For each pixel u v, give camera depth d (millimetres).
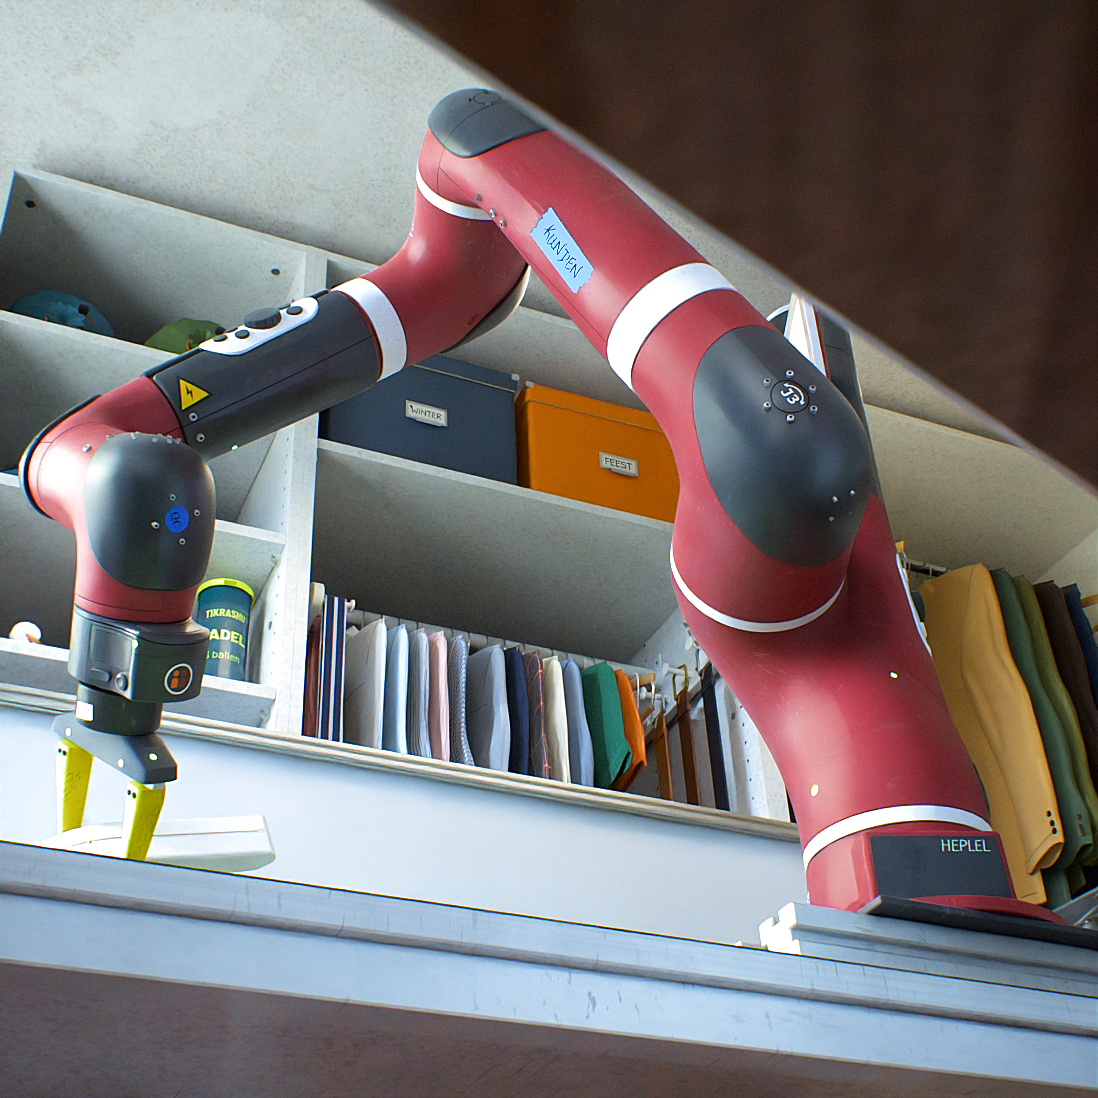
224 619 2290
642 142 140
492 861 2073
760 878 2239
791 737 1217
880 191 146
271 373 1322
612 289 1186
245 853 1224
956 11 131
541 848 2115
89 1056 991
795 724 1217
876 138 141
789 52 133
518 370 2920
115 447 1149
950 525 3359
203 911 827
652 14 130
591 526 2639
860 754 1157
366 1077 1044
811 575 1174
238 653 2273
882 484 3237
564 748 2381
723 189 145
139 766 1154
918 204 147
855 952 1000
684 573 1228
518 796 2146
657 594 2805
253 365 1316
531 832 2123
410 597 2779
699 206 146
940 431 3112
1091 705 2921
